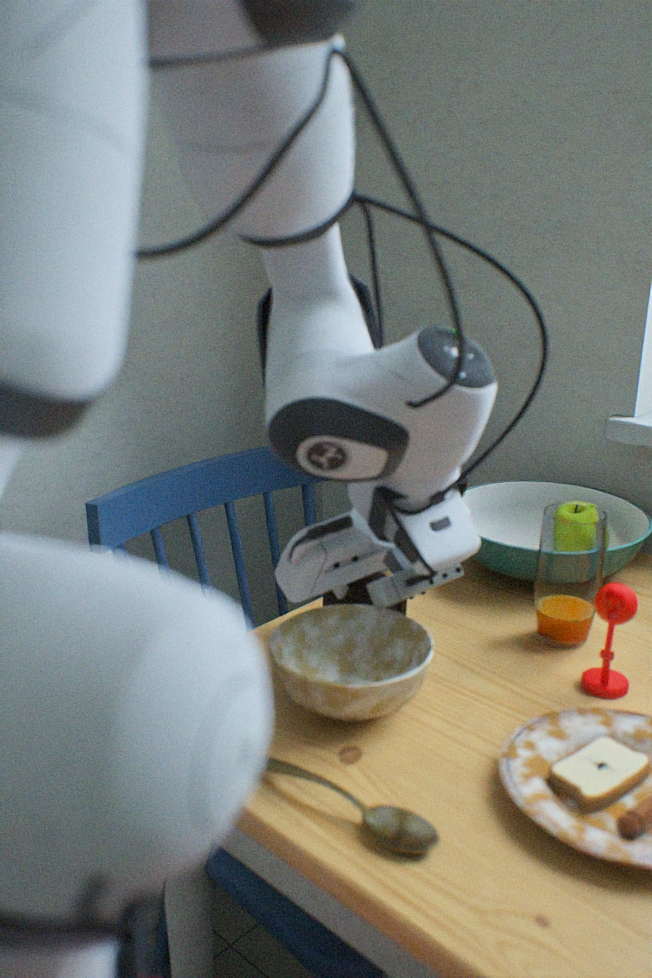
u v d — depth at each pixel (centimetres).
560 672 87.4
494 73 116.8
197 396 133.0
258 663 30.7
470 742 76.8
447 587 105.0
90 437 121.3
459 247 126.9
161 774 25.8
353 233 139.5
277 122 49.0
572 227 114.6
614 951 56.6
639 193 107.8
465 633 94.7
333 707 75.2
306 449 69.3
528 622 97.0
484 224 123.2
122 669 26.0
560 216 115.3
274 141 49.7
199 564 117.3
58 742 25.3
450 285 51.0
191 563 140.1
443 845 65.2
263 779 72.1
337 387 68.0
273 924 95.9
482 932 57.9
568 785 69.0
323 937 93.4
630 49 104.5
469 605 100.7
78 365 30.4
